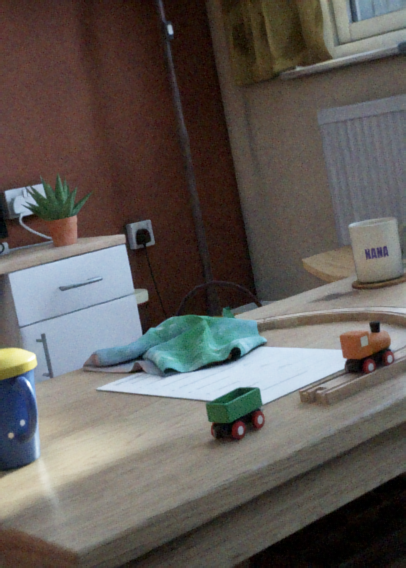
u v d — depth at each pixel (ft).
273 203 12.100
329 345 4.257
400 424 3.314
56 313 9.237
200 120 12.146
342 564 4.145
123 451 3.283
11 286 8.947
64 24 10.943
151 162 11.668
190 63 12.060
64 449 3.435
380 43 10.964
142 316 10.648
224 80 12.267
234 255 12.463
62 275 9.284
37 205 10.567
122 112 11.417
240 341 4.337
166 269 11.785
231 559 2.922
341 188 10.797
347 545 4.338
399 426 3.410
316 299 5.406
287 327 4.801
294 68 11.366
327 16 11.435
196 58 12.121
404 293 5.109
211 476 2.879
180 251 11.921
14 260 9.093
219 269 12.304
